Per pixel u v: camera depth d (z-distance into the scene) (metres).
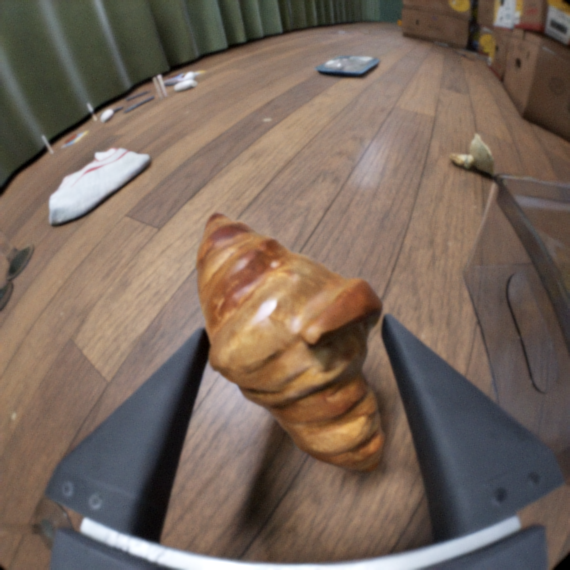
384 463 0.139
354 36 1.266
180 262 0.262
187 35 0.980
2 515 0.103
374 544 0.107
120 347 0.214
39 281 0.288
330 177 0.308
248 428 0.166
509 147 0.328
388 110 0.420
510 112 0.431
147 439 0.068
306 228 0.263
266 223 0.275
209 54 1.319
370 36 1.276
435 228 0.243
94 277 0.271
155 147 0.450
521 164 0.298
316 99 0.479
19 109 0.551
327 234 0.255
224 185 0.327
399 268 0.222
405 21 1.242
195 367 0.102
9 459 0.146
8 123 0.539
